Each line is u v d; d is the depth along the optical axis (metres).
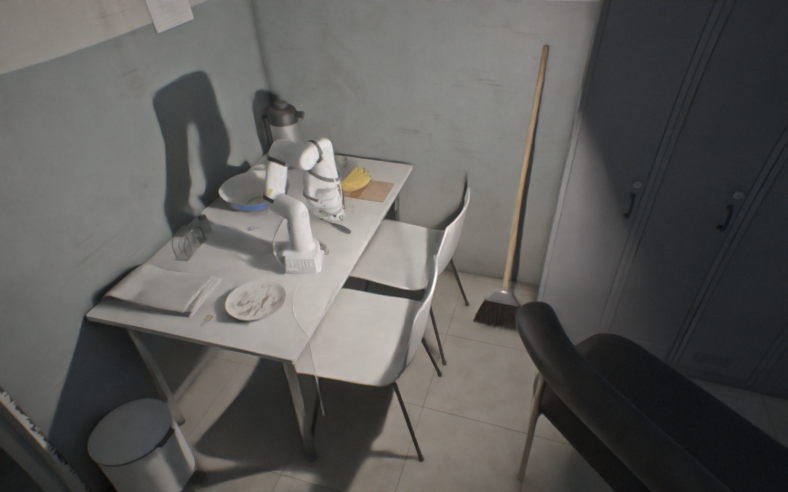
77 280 1.767
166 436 1.872
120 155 1.837
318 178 1.879
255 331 1.734
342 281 1.928
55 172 1.629
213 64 2.214
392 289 2.945
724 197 1.861
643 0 1.566
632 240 2.067
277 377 2.486
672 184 1.881
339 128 2.667
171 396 2.193
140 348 1.973
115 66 1.766
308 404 2.364
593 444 1.667
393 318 2.151
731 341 2.240
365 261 2.443
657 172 1.876
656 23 1.592
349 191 2.402
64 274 1.719
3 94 1.476
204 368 2.541
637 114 1.764
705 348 2.303
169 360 2.283
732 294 2.096
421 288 2.249
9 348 1.612
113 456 1.808
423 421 2.283
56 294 1.707
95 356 1.900
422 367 2.510
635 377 1.843
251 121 2.541
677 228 1.982
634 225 2.024
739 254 1.981
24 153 1.540
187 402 2.394
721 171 1.808
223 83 2.295
